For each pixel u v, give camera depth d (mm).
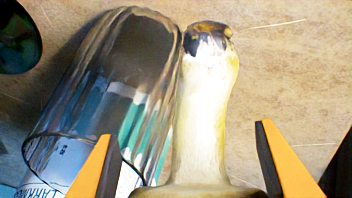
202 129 120
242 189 113
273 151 114
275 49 270
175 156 123
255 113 318
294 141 330
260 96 304
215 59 115
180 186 119
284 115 312
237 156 363
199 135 120
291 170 106
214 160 120
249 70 288
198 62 116
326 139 319
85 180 113
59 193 273
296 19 250
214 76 116
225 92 121
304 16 247
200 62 115
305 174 104
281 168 107
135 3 271
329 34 252
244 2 251
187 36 118
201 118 120
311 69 274
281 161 110
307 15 246
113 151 126
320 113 301
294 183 102
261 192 114
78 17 292
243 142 347
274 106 308
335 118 301
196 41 116
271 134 122
